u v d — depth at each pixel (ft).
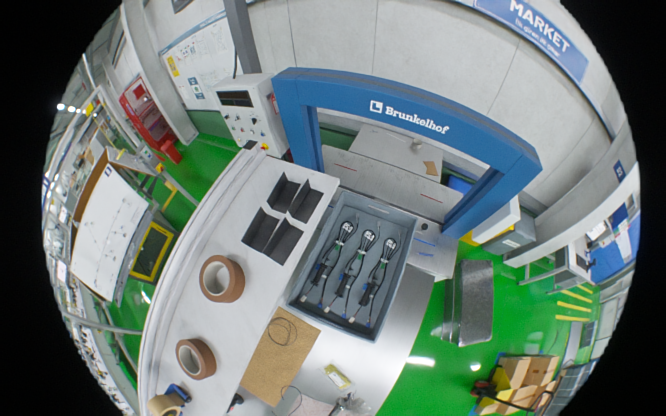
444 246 3.253
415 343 4.513
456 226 2.962
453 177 4.914
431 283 2.932
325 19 2.966
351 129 5.386
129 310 4.001
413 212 3.669
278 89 2.065
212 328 1.054
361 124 5.493
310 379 2.161
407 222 2.962
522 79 2.030
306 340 2.512
